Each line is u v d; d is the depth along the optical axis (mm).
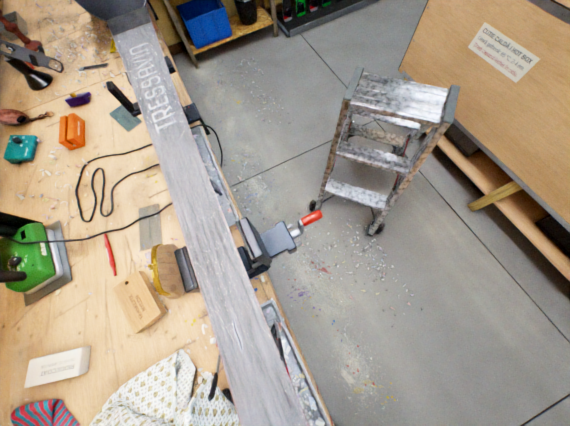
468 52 1026
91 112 731
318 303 1290
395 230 1409
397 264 1333
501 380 1095
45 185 636
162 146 429
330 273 1344
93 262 538
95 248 551
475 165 1337
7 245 506
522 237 1331
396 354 1168
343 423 1084
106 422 397
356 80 860
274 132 1779
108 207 591
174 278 447
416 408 1082
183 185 393
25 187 639
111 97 750
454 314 1214
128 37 563
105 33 893
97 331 479
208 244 349
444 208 1435
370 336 1208
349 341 1207
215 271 332
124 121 704
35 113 752
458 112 1191
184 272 339
